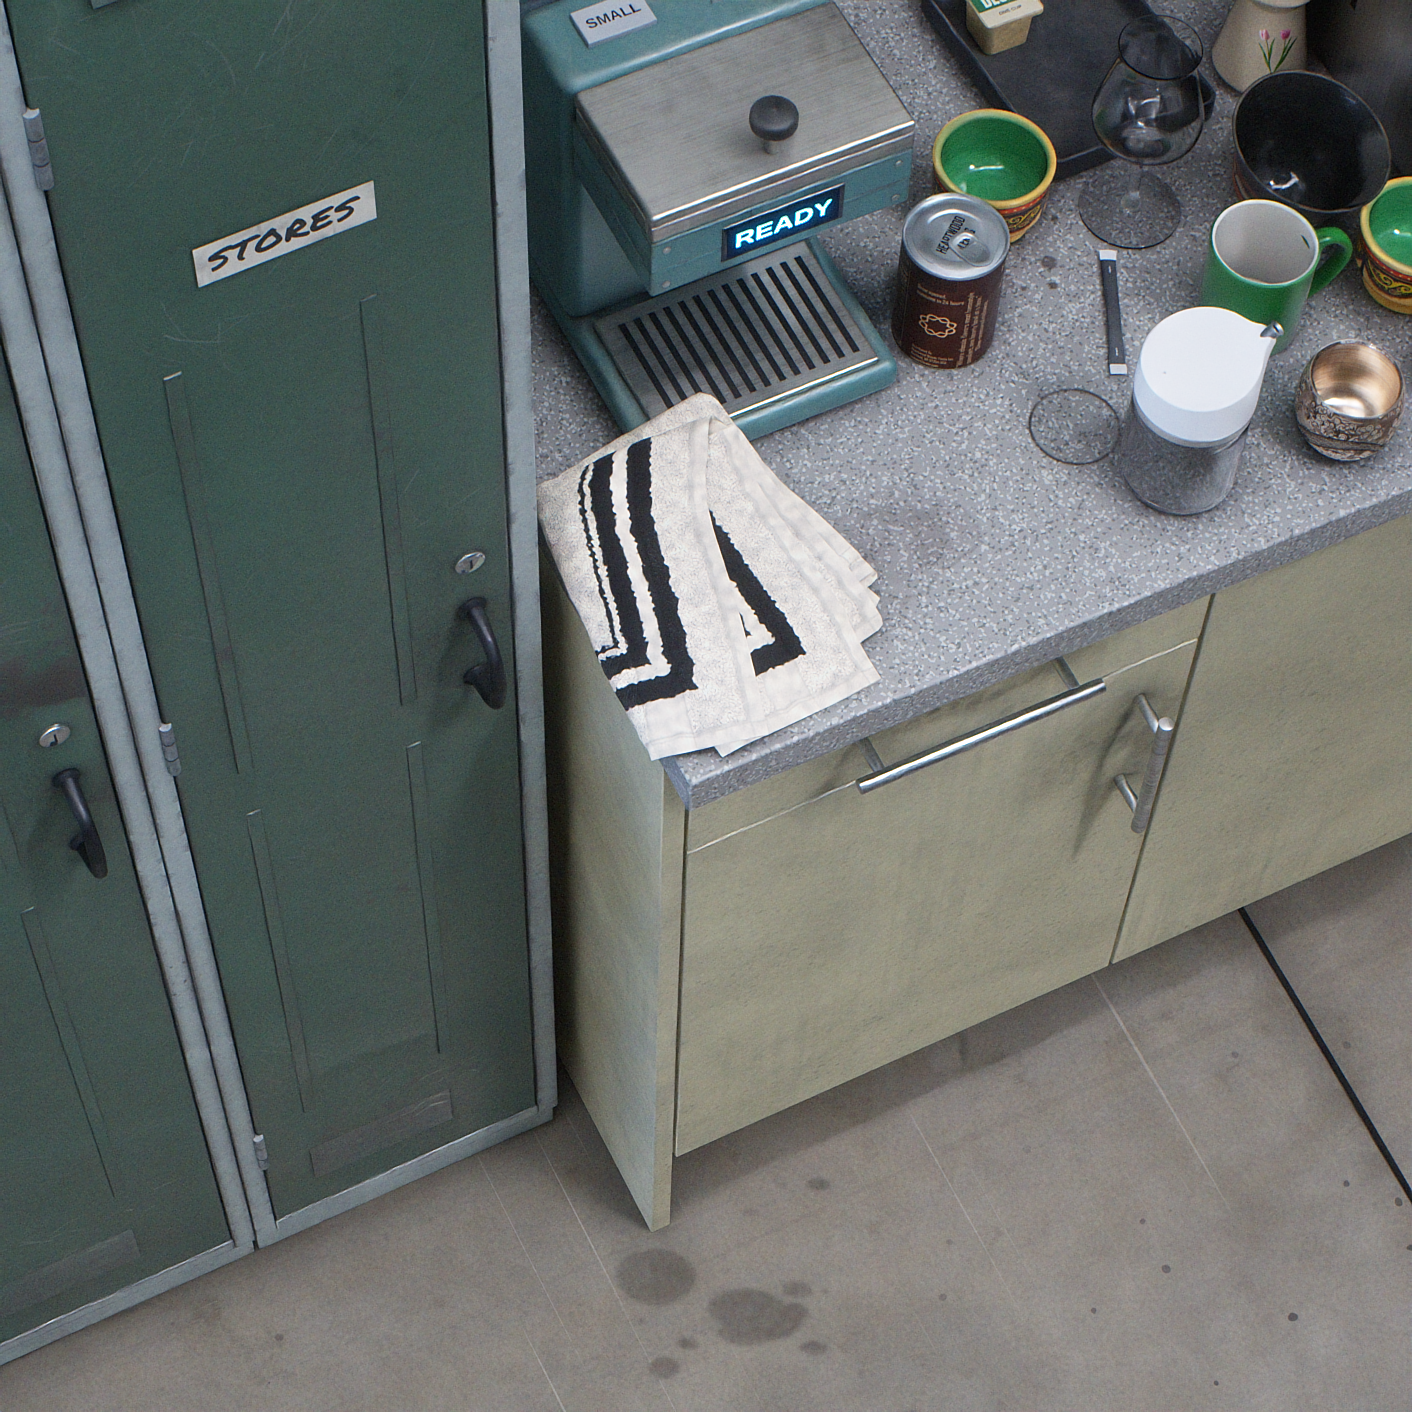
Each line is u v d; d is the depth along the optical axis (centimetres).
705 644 246.6
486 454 230.4
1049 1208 334.1
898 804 274.5
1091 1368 328.9
